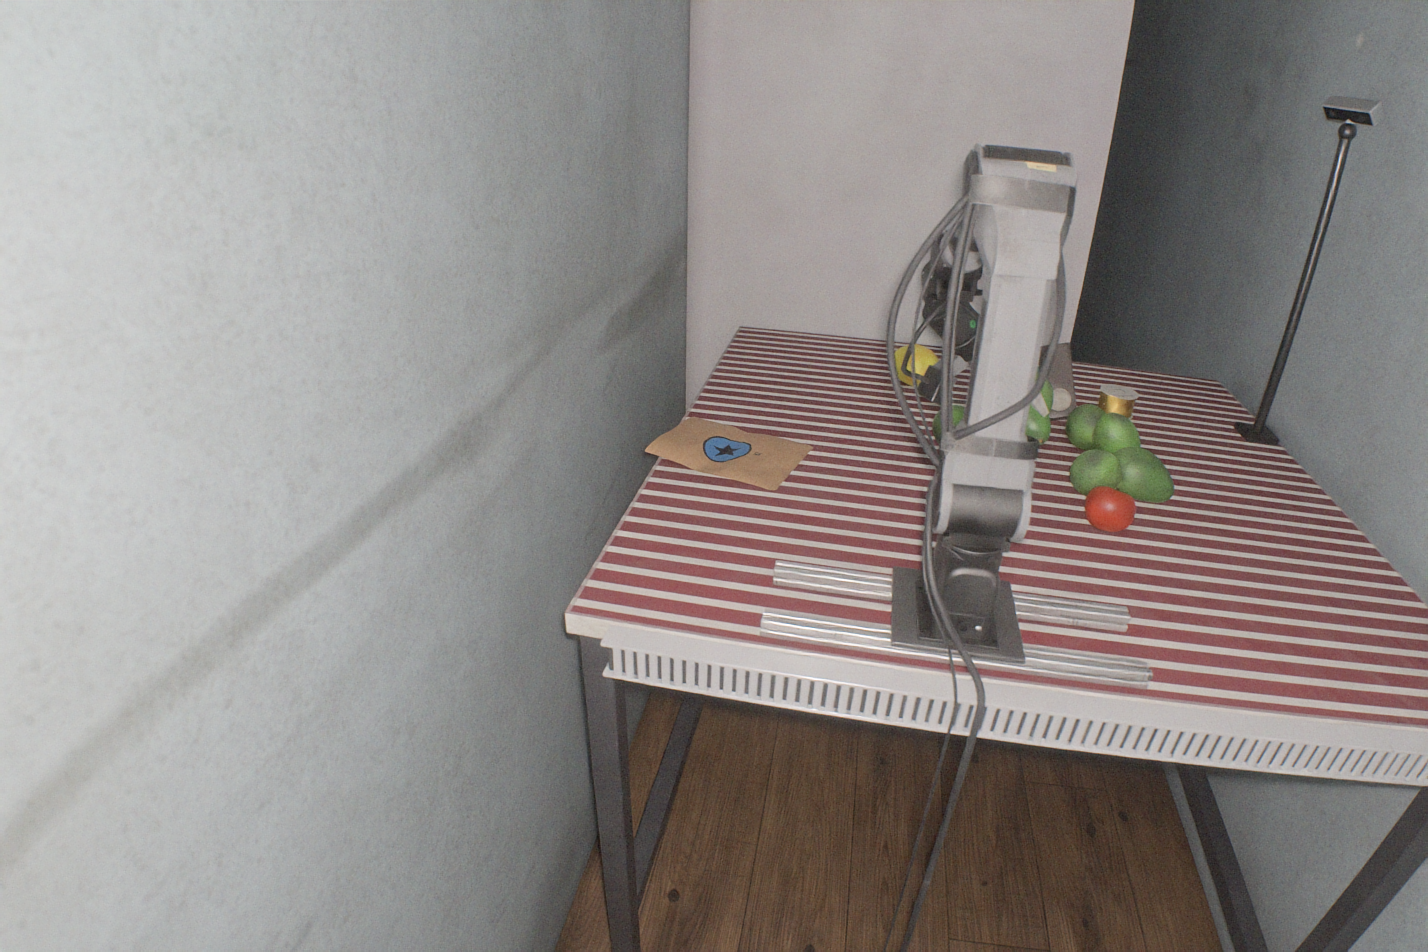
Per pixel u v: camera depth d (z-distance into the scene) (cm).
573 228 96.1
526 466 90.5
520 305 83.4
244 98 40.6
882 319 161.0
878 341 156.6
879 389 133.1
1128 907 126.6
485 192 72.0
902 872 134.7
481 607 82.2
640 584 81.8
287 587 50.4
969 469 65.8
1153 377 144.9
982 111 138.1
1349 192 107.6
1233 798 125.0
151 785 39.1
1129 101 216.7
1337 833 95.0
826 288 160.2
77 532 33.7
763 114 146.2
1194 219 168.1
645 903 128.4
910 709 69.7
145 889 38.6
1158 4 193.0
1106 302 230.0
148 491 38.0
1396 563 91.8
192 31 35.9
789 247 157.7
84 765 34.6
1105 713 66.3
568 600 111.1
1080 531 93.3
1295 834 104.9
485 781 87.2
